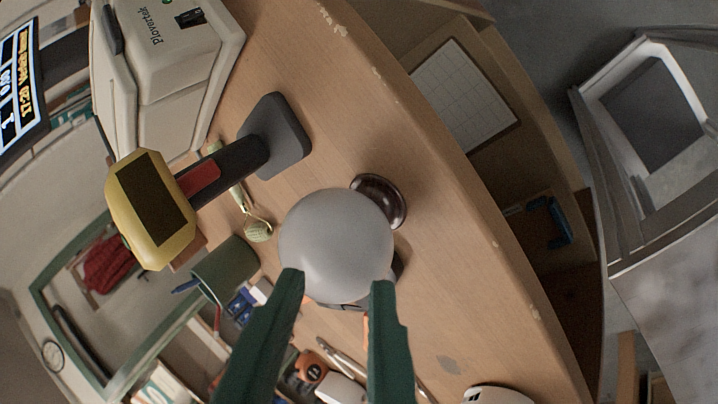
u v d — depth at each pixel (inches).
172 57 5.34
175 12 5.30
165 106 6.85
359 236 6.59
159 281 98.85
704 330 6.51
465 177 8.27
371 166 8.78
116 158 7.52
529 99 33.21
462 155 8.58
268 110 8.61
